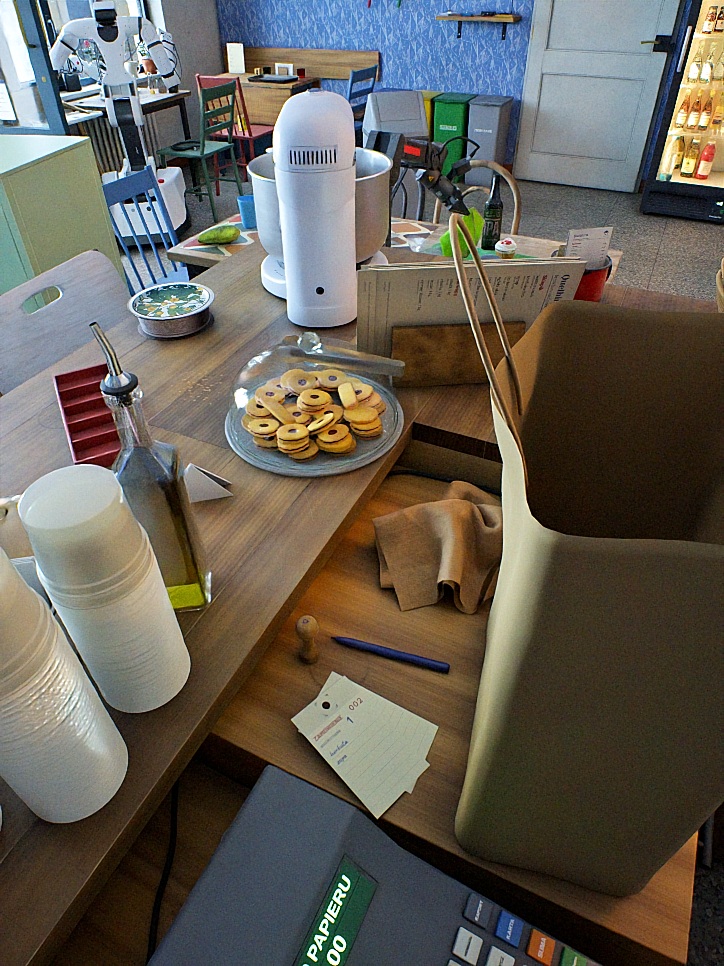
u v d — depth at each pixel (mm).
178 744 542
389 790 587
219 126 4270
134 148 4031
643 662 328
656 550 281
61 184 1943
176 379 1003
